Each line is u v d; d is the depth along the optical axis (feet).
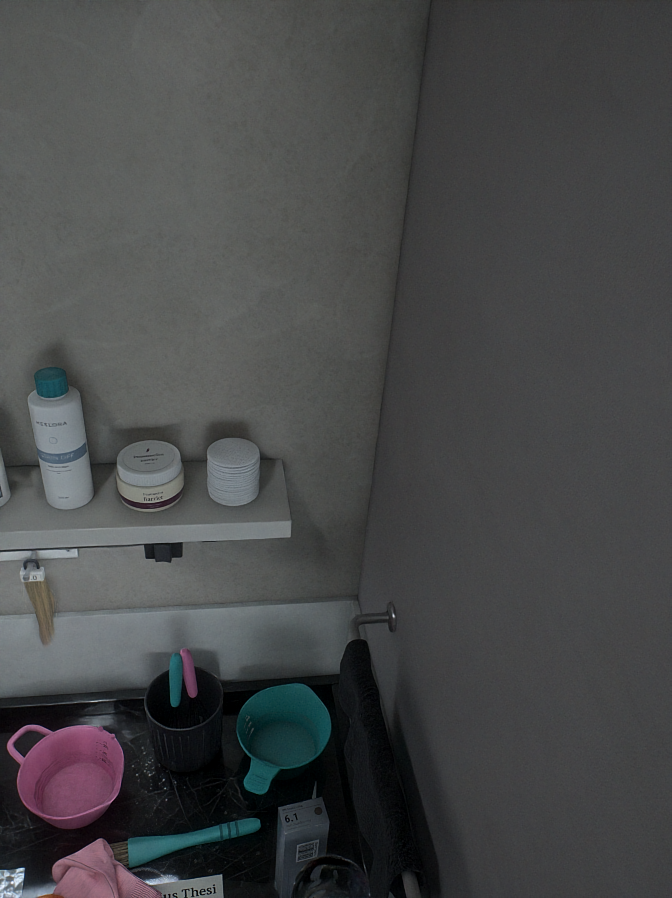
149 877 2.807
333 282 2.466
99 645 3.243
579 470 1.268
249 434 2.764
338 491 2.989
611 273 1.147
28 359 2.454
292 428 2.778
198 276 2.381
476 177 1.716
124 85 2.030
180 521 2.486
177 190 2.216
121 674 3.375
